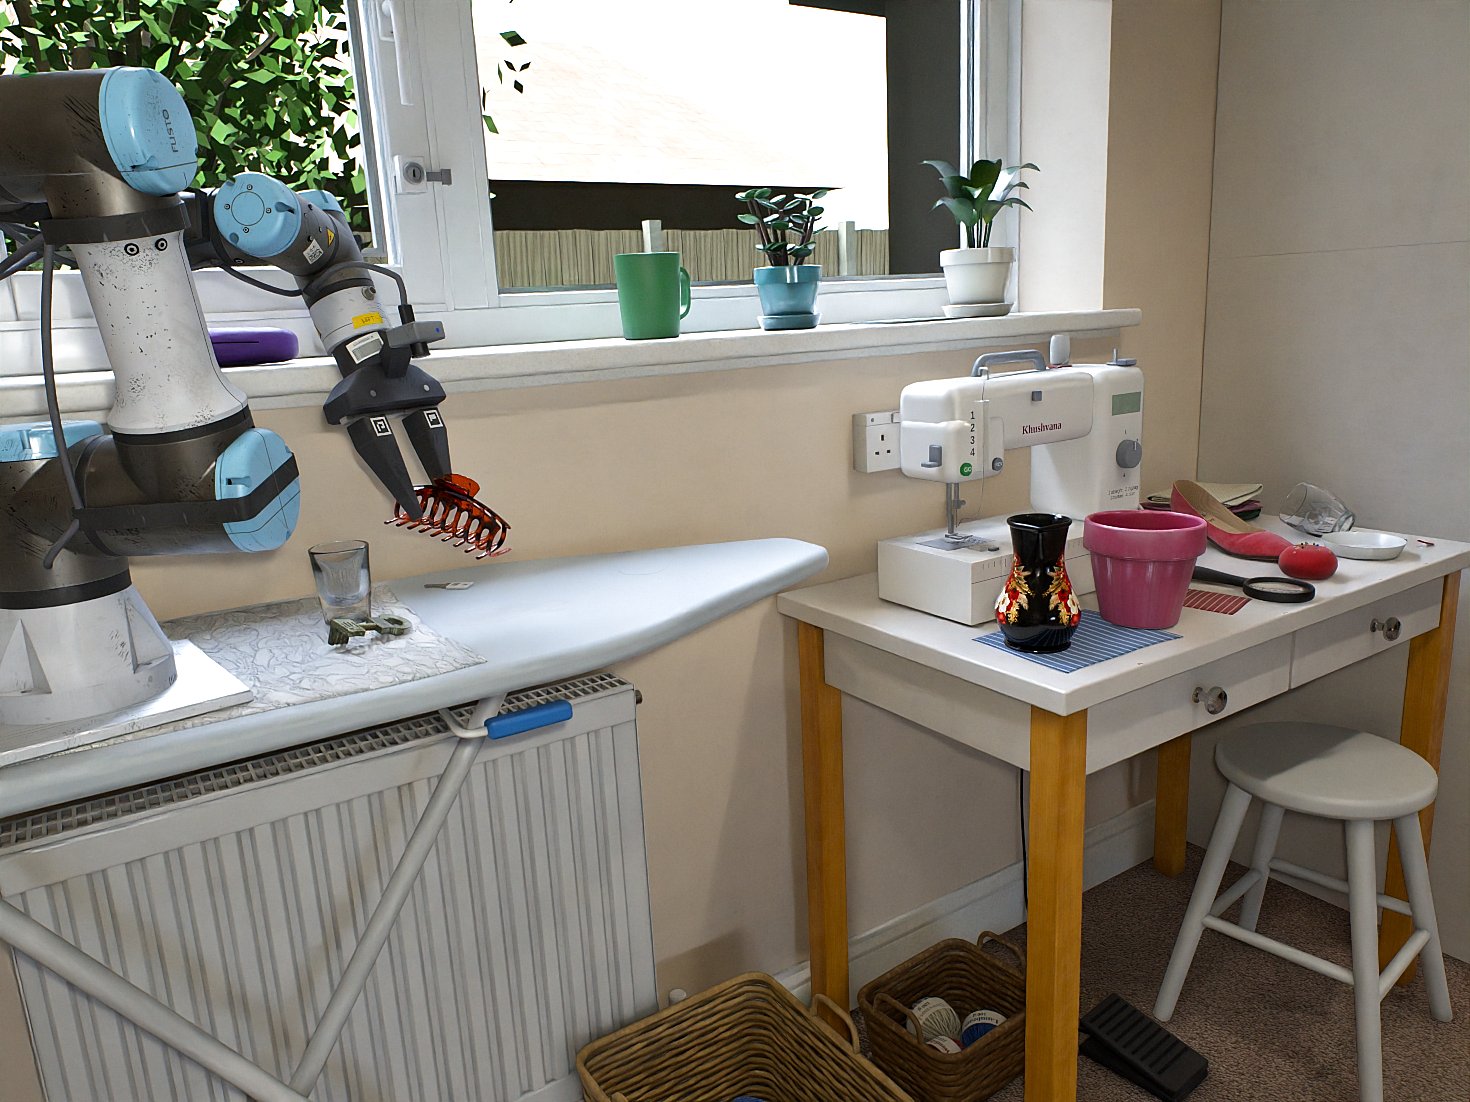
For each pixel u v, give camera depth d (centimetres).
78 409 98.4
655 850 148.6
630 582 109.2
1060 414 138.2
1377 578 142.4
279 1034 113.7
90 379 98.7
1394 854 169.9
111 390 99.4
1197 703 125.4
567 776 128.1
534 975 129.9
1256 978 176.6
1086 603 137.8
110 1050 104.0
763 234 149.4
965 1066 146.1
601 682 131.8
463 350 130.8
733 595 104.2
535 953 129.8
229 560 111.7
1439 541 160.3
